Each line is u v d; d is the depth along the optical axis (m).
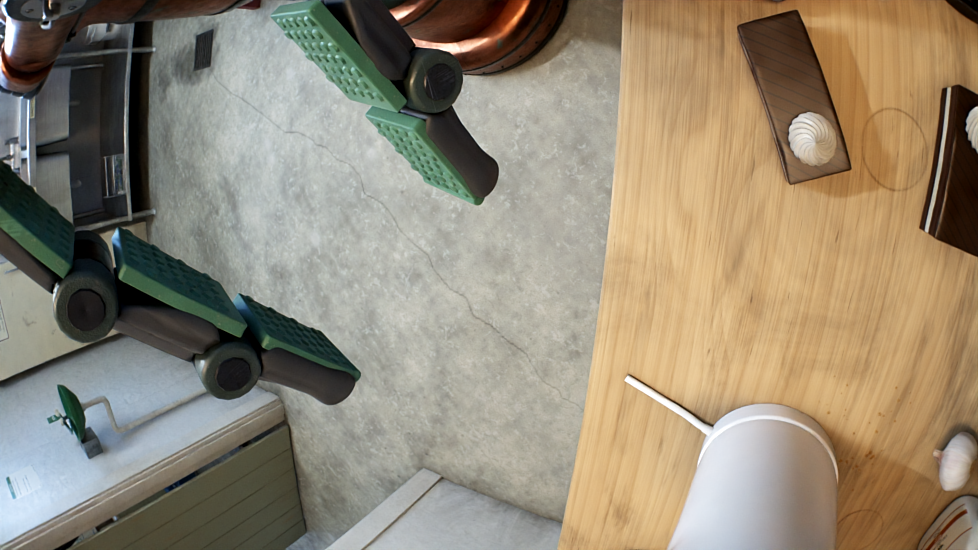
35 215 0.065
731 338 0.390
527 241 1.468
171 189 2.446
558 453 1.602
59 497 1.285
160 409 1.993
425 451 1.902
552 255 1.441
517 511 1.732
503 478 1.746
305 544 2.722
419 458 1.930
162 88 2.317
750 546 0.228
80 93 2.317
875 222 0.306
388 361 1.865
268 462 2.248
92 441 1.588
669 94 0.367
